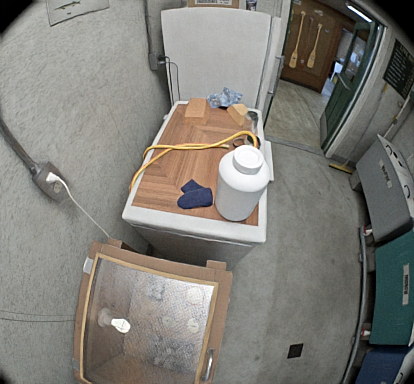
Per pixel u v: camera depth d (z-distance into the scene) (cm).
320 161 185.4
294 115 229.3
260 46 60.0
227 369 92.9
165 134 78.0
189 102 85.1
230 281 45.3
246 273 130.2
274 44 56.5
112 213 76.0
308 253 135.5
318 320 106.5
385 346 47.5
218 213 59.8
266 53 64.9
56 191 35.6
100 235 67.4
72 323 43.2
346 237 140.3
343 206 156.7
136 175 66.1
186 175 66.9
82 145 47.6
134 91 69.5
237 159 38.9
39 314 27.7
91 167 55.5
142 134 91.6
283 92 267.9
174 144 74.7
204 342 36.9
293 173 174.7
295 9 129.0
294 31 180.4
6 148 17.8
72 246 49.1
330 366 79.2
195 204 59.6
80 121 42.9
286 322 109.5
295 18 150.2
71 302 45.5
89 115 46.3
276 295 120.9
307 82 283.8
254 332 107.7
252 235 56.6
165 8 54.7
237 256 79.9
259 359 95.7
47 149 32.4
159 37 68.2
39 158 30.2
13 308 17.7
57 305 37.4
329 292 117.3
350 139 149.9
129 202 62.0
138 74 66.7
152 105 93.6
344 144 160.3
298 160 183.8
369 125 113.4
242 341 104.6
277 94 260.6
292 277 126.8
